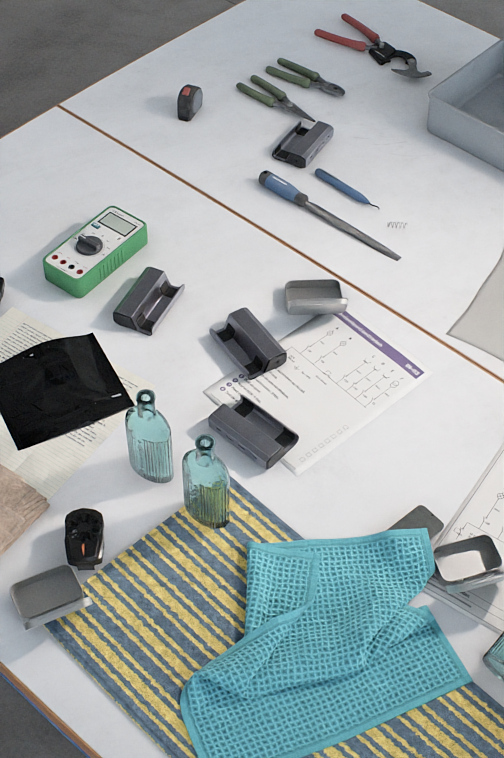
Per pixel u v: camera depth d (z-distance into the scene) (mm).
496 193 1991
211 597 1438
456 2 4029
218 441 1609
